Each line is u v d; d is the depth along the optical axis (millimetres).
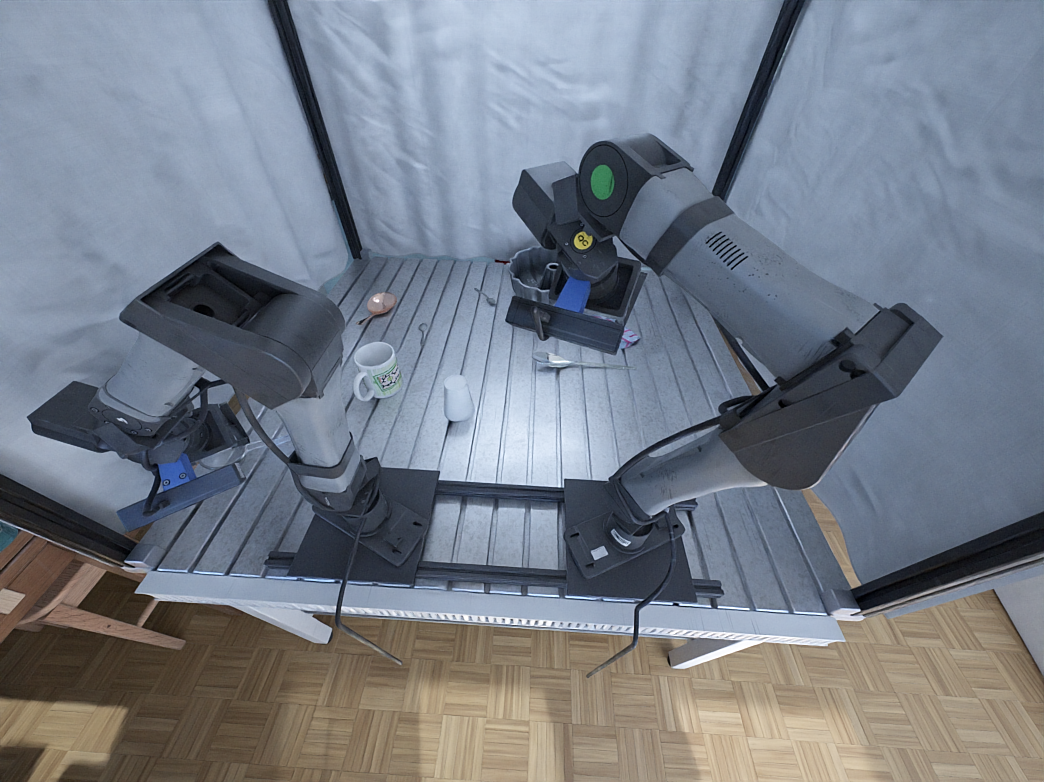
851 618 544
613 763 959
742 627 526
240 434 628
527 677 1076
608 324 364
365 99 937
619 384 853
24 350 464
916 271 513
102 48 520
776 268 242
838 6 688
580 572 542
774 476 273
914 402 506
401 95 931
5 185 423
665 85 892
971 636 1177
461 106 945
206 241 694
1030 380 399
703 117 934
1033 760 984
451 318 1011
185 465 480
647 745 984
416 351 913
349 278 1140
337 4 816
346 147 1026
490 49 860
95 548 502
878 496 564
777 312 237
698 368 898
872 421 561
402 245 1220
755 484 307
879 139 578
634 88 898
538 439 739
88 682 1042
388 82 919
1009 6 430
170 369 319
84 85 499
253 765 939
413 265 1206
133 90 565
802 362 235
